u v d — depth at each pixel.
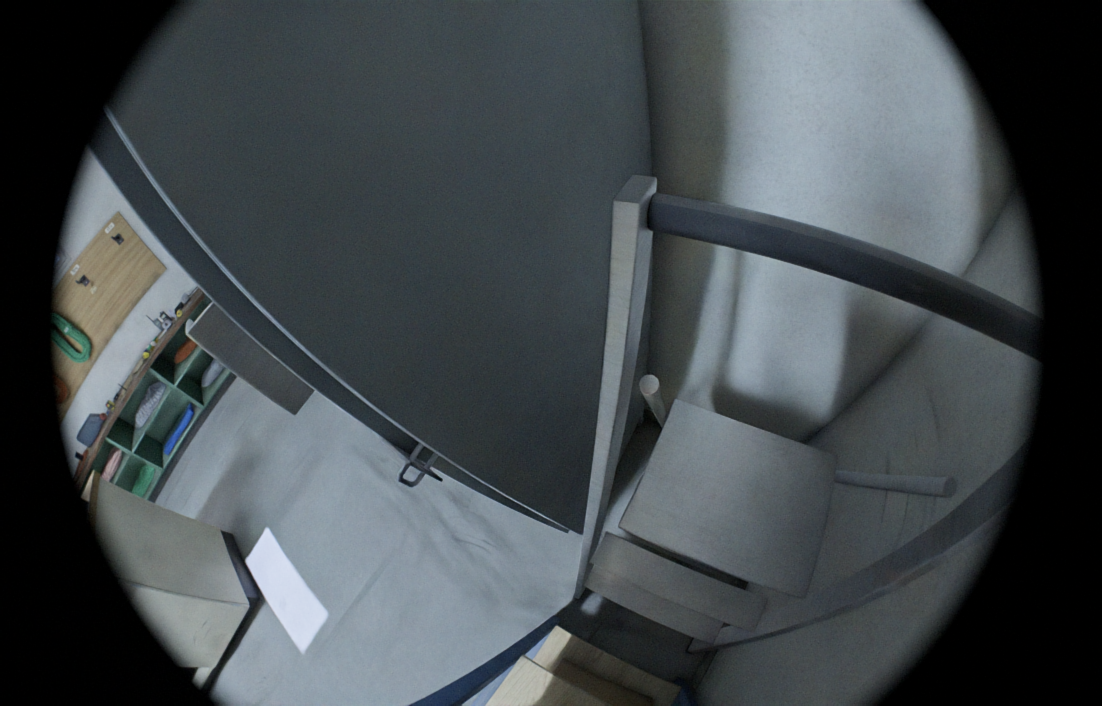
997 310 0.083
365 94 0.110
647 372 0.982
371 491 1.247
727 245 0.187
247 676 0.634
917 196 0.251
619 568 0.577
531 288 0.276
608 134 0.313
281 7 0.062
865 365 0.489
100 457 1.062
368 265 0.144
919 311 0.343
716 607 0.472
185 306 1.642
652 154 0.469
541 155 0.231
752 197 0.426
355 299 0.143
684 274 0.624
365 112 0.114
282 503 1.262
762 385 0.727
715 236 0.186
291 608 0.899
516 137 0.202
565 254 0.309
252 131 0.078
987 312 0.088
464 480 0.338
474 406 0.254
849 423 0.552
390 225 0.147
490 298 0.234
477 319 0.228
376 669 0.740
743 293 0.571
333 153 0.110
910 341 0.385
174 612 0.491
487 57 0.155
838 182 0.323
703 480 0.470
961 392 0.224
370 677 0.716
